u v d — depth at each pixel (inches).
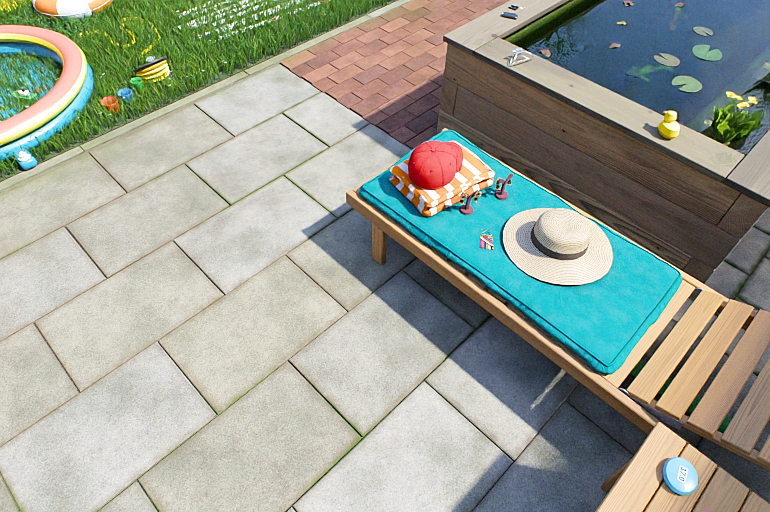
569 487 65.02
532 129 88.45
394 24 136.65
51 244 88.00
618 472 60.30
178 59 119.56
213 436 68.21
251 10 133.67
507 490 64.69
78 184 97.14
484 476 65.70
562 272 68.98
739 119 78.37
